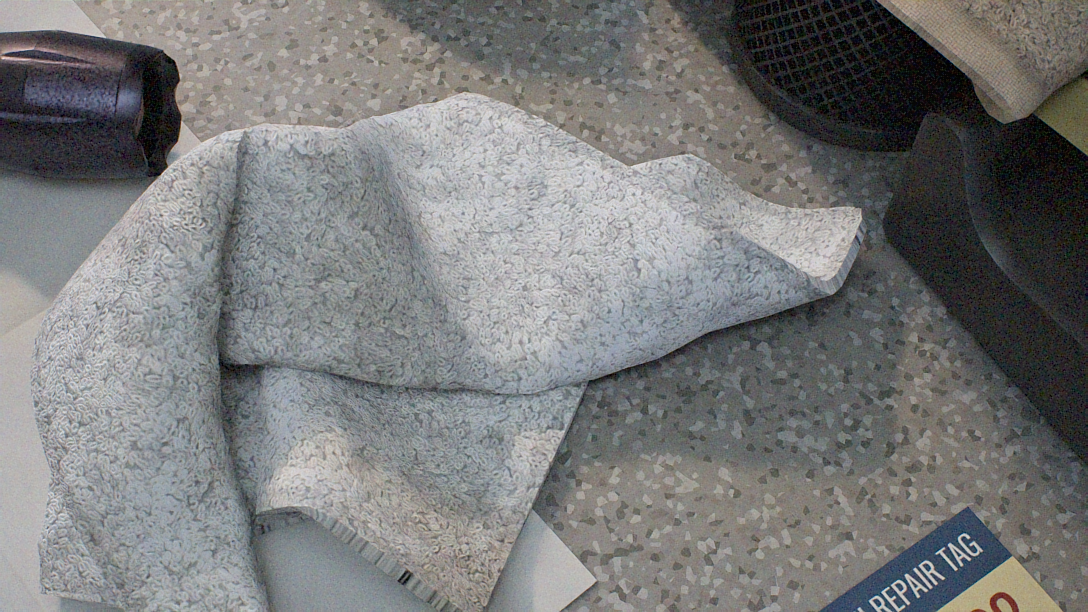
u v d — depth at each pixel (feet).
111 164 1.297
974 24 1.129
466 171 1.308
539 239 1.270
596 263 1.241
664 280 1.226
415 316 1.194
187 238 1.123
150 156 1.350
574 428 1.256
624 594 1.180
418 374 1.203
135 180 1.374
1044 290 1.215
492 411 1.245
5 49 1.288
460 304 1.247
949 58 1.133
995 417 1.275
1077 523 1.225
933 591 1.188
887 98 1.361
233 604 1.111
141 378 1.110
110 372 1.117
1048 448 1.261
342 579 1.177
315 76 1.449
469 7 1.503
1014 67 1.128
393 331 1.184
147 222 1.137
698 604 1.178
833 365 1.297
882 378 1.292
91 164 1.299
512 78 1.456
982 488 1.239
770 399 1.277
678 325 1.245
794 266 1.246
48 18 1.474
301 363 1.183
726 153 1.416
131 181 1.373
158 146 1.364
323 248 1.162
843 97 1.444
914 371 1.296
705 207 1.344
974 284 1.270
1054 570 1.203
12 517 1.195
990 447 1.259
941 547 1.208
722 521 1.216
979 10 1.131
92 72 1.274
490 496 1.202
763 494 1.230
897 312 1.328
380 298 1.176
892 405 1.278
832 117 1.401
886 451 1.254
